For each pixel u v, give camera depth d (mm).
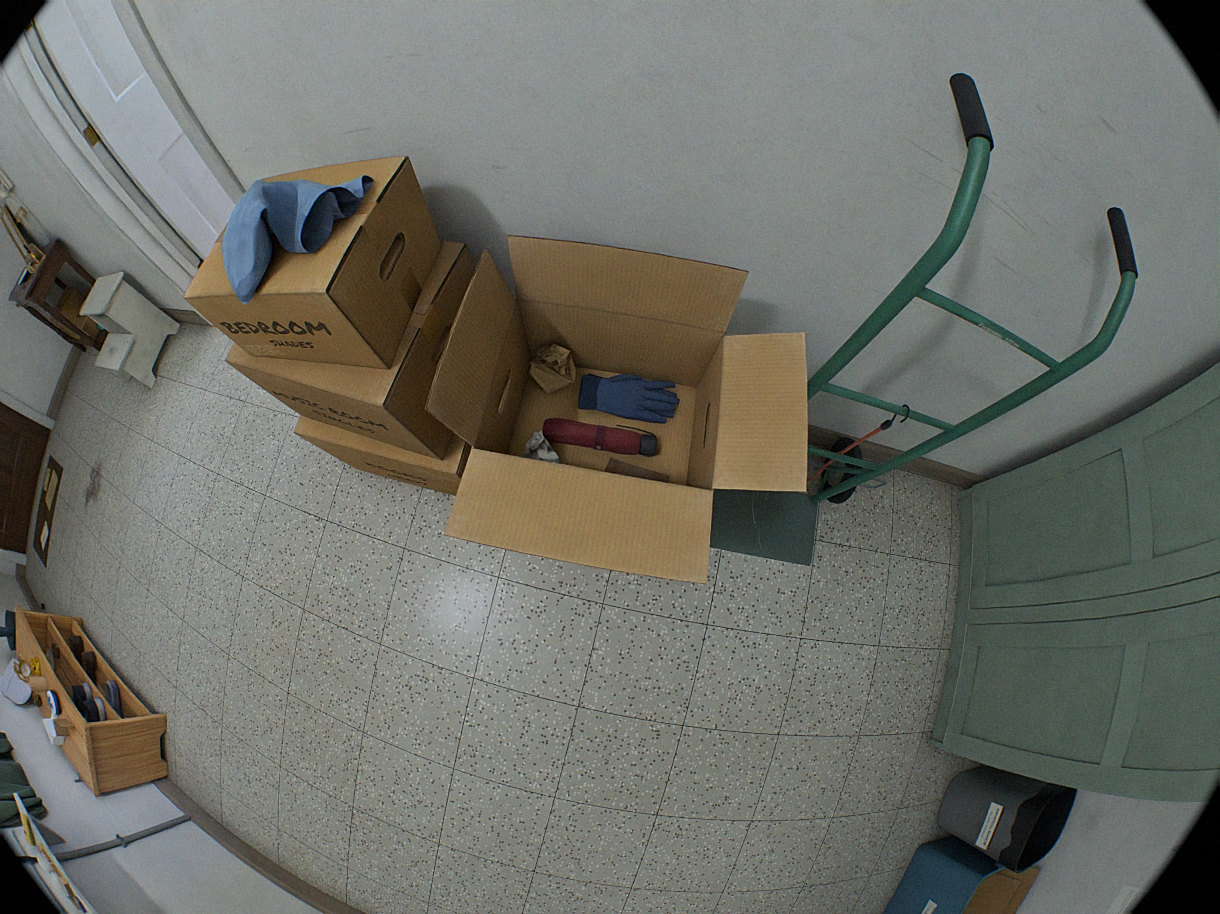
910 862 787
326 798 905
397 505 1213
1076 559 623
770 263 675
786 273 685
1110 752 266
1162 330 290
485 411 680
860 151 416
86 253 875
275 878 691
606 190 617
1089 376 530
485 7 334
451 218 738
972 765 905
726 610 1133
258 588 1113
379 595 1129
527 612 1129
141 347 1228
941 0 170
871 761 962
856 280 640
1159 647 254
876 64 292
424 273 671
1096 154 188
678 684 1069
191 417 1298
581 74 424
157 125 675
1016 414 781
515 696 1055
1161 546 333
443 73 435
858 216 517
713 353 785
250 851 749
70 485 1174
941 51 230
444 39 380
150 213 863
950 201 415
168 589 1079
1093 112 143
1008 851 444
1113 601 451
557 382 859
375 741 989
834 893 789
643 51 377
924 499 1230
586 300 708
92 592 1021
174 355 1397
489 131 535
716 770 985
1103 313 386
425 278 680
